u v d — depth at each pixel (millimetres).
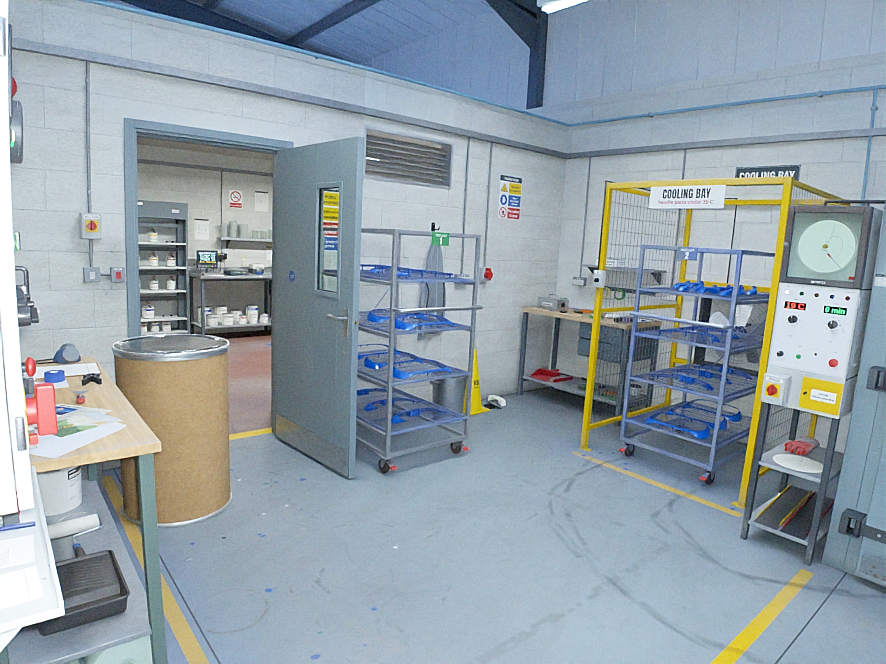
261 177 8295
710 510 3286
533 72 5973
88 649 1568
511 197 5300
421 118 4503
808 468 2771
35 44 2780
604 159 5381
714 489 3592
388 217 4454
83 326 3198
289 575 2449
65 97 2952
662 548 2835
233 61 3499
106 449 1523
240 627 2090
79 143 3035
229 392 5225
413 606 2288
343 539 2781
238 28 7595
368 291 4445
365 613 2225
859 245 2439
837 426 2571
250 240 8113
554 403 5457
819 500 2645
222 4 7343
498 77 6532
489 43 6587
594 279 3971
